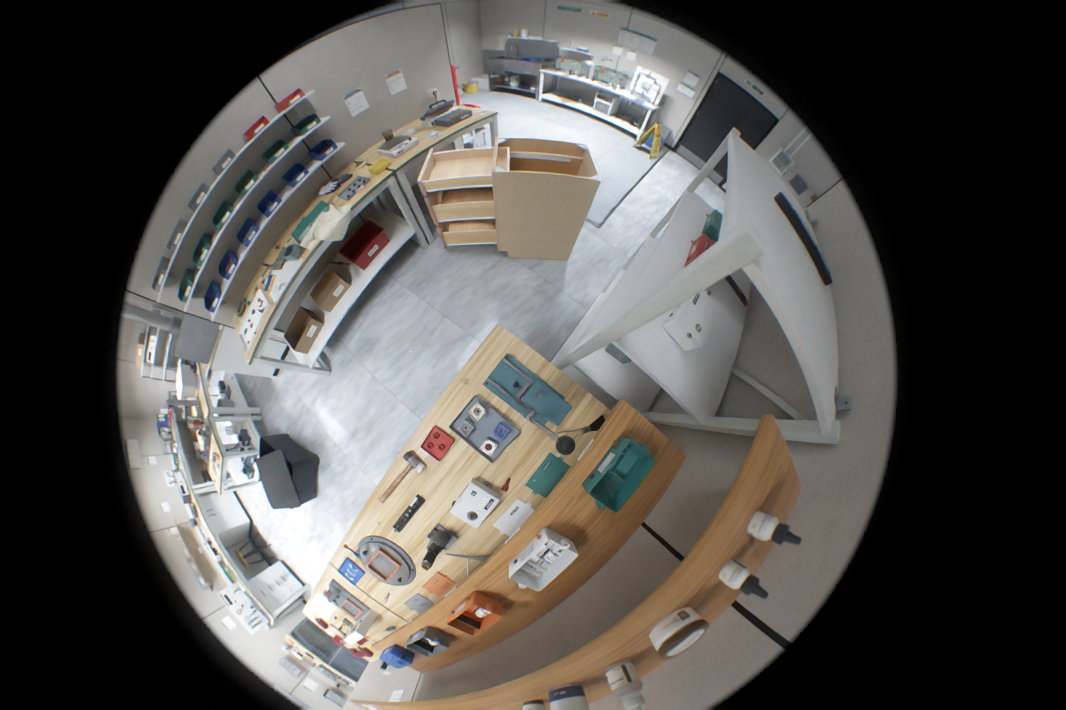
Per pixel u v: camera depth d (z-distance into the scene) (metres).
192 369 0.917
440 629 0.435
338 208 0.914
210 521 0.778
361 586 0.716
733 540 0.132
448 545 0.740
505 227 1.413
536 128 2.050
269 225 0.799
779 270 0.120
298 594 1.188
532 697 0.105
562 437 0.402
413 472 0.782
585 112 2.153
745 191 0.133
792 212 0.113
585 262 1.807
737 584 0.092
